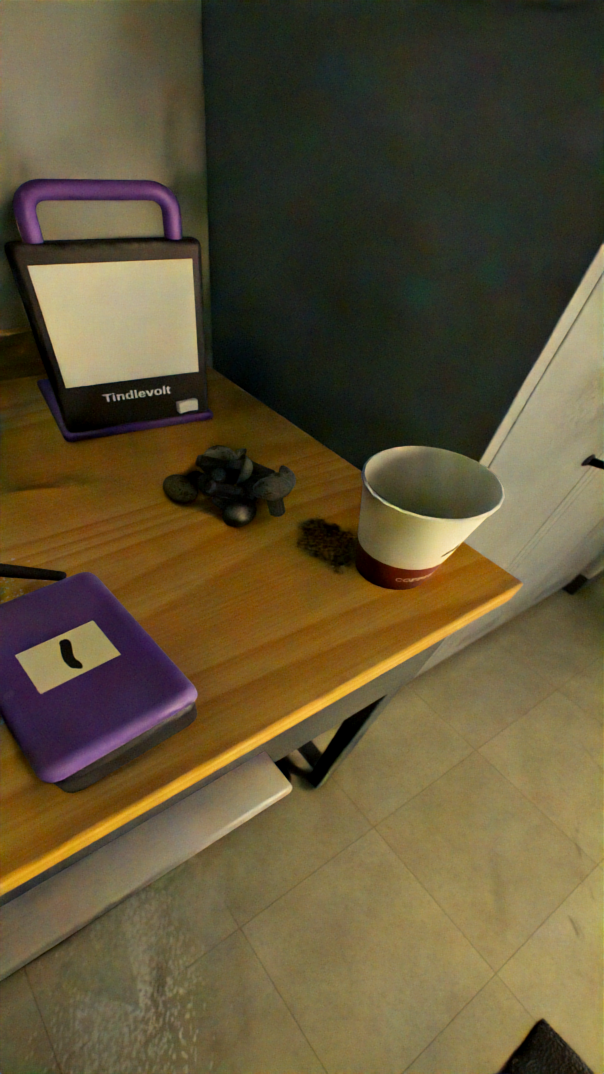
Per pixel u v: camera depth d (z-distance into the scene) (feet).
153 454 1.616
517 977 2.821
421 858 3.217
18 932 0.927
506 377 1.250
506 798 3.531
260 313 1.920
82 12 1.344
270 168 1.534
